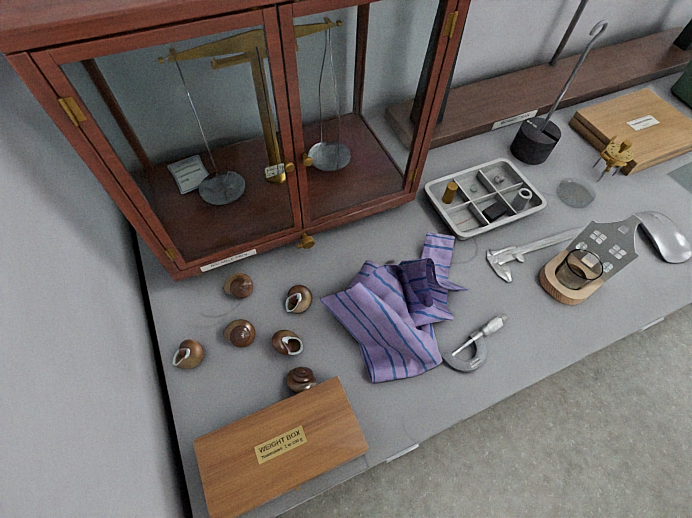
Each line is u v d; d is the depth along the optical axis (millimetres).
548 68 933
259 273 646
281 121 445
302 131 470
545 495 1177
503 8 800
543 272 643
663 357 1416
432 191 746
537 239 698
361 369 566
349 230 698
